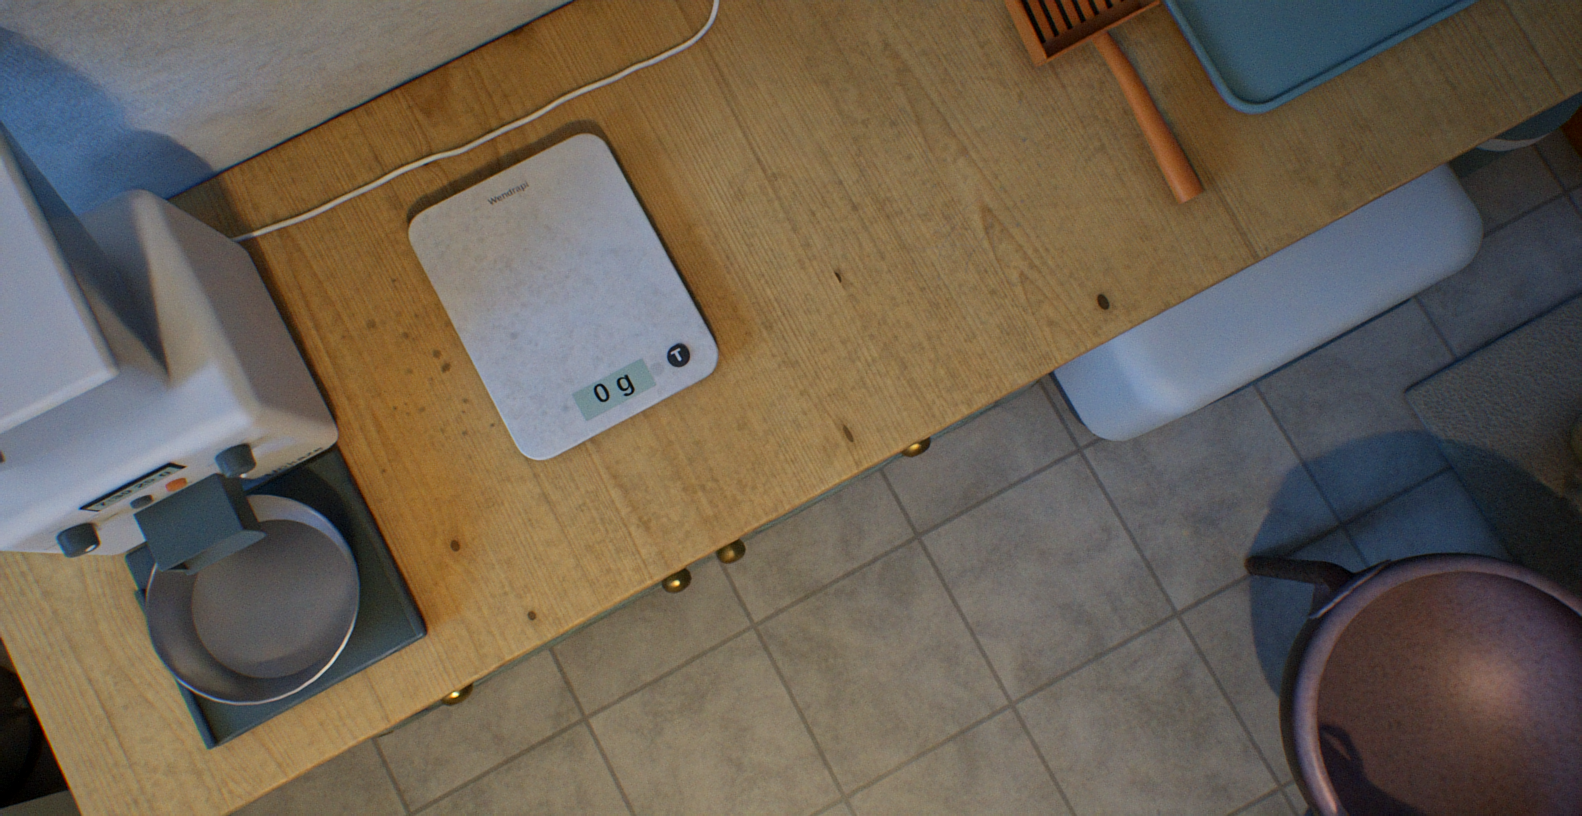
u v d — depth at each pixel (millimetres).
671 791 1702
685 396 1010
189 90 920
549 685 1721
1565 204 1820
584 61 1049
